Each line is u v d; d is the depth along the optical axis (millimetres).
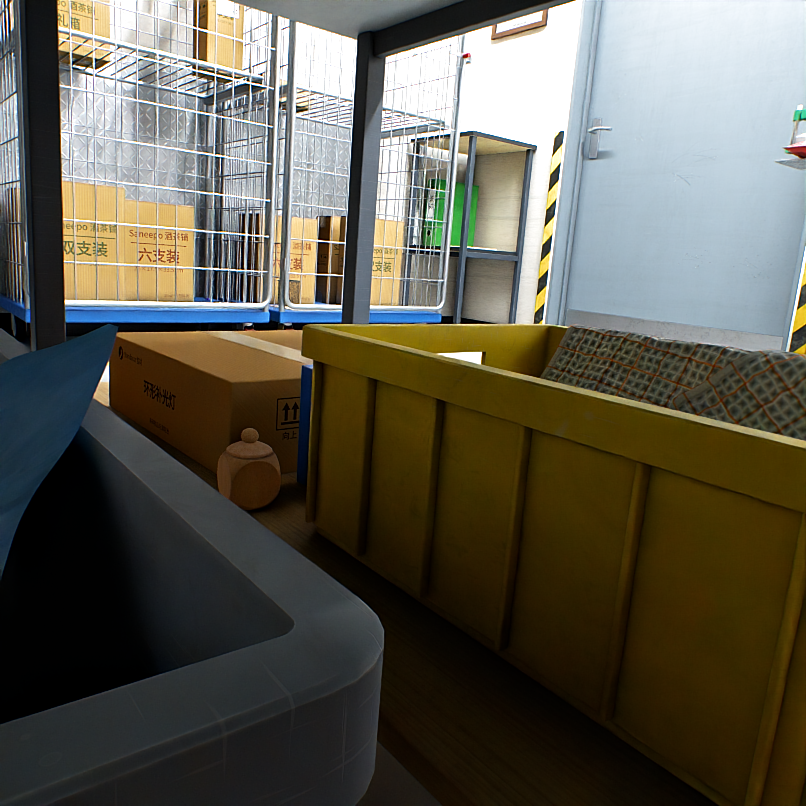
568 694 363
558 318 3296
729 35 2609
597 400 316
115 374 901
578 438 325
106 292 2195
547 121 3197
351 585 479
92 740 79
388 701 357
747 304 2623
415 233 3482
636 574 319
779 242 2517
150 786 78
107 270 2183
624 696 329
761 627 275
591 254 3163
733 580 283
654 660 315
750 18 2545
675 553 303
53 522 245
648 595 315
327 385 522
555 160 3155
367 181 1257
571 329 670
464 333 624
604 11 3026
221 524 142
